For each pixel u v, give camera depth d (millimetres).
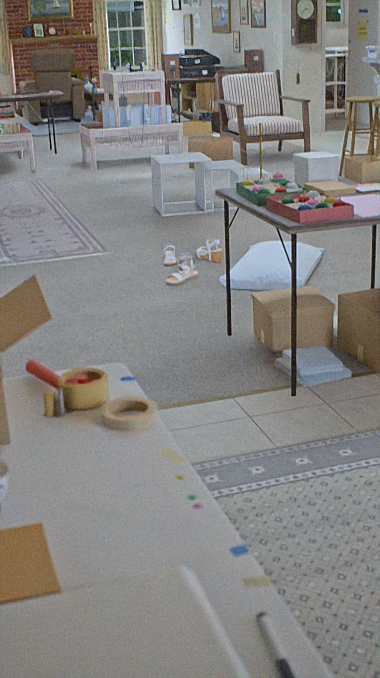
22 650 1038
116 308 4748
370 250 5689
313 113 11290
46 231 6526
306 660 1053
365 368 3823
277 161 9245
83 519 1375
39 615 1101
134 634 1059
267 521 2689
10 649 1041
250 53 11356
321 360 3741
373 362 3784
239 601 1166
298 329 4022
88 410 1760
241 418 3399
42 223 6792
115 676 991
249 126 8988
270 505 2777
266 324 4073
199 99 12767
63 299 4939
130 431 1663
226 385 3707
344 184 3894
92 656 1024
